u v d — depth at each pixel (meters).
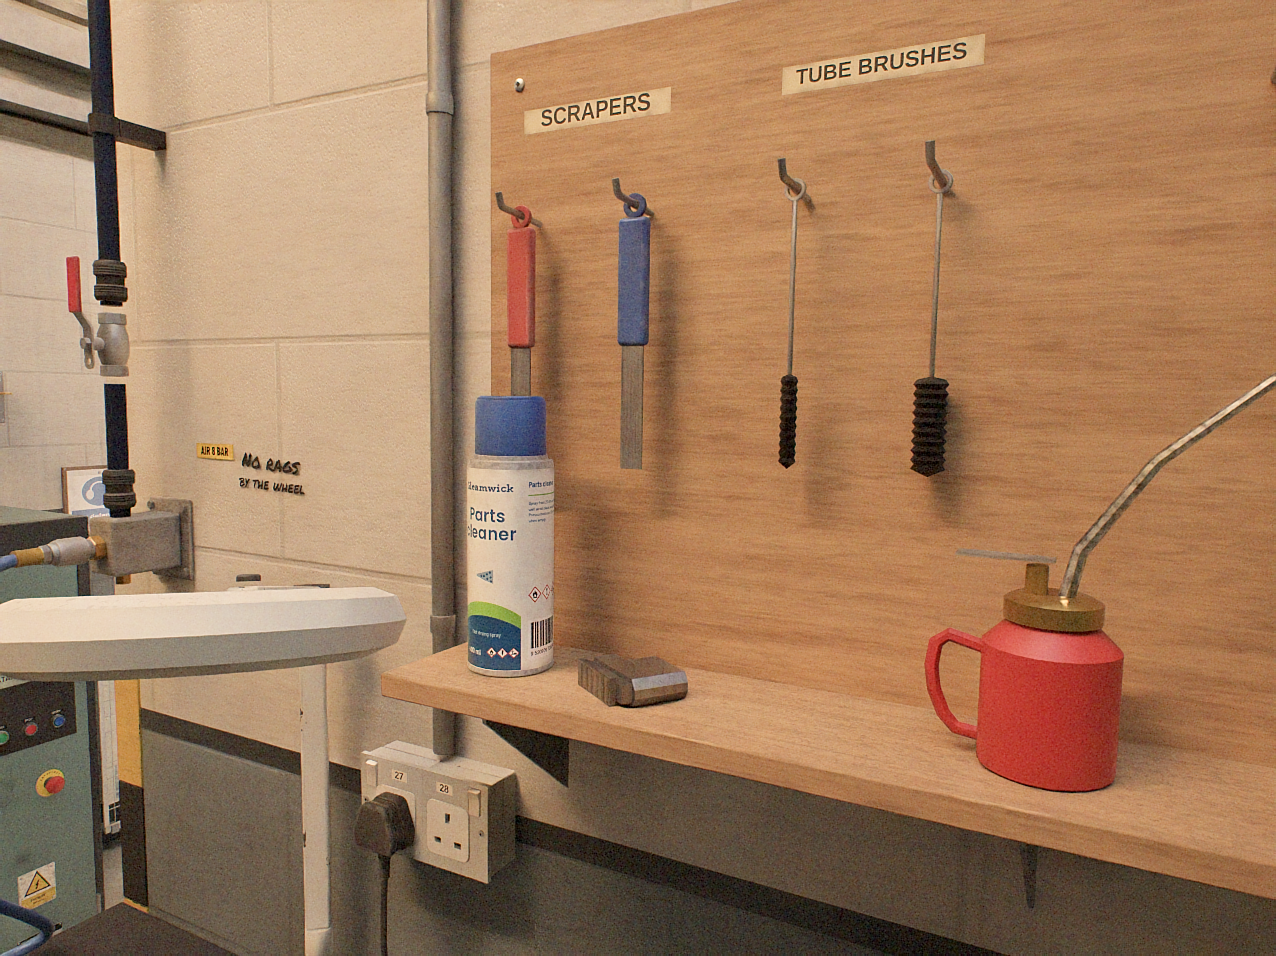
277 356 0.892
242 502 0.935
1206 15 0.490
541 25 0.717
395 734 0.856
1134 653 0.531
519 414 0.630
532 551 0.638
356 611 0.400
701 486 0.657
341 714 0.889
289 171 0.864
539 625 0.648
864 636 0.608
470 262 0.769
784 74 0.603
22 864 2.044
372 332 0.829
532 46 0.696
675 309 0.656
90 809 2.175
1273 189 0.482
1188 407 0.508
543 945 0.791
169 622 0.348
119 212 0.994
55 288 2.744
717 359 0.643
